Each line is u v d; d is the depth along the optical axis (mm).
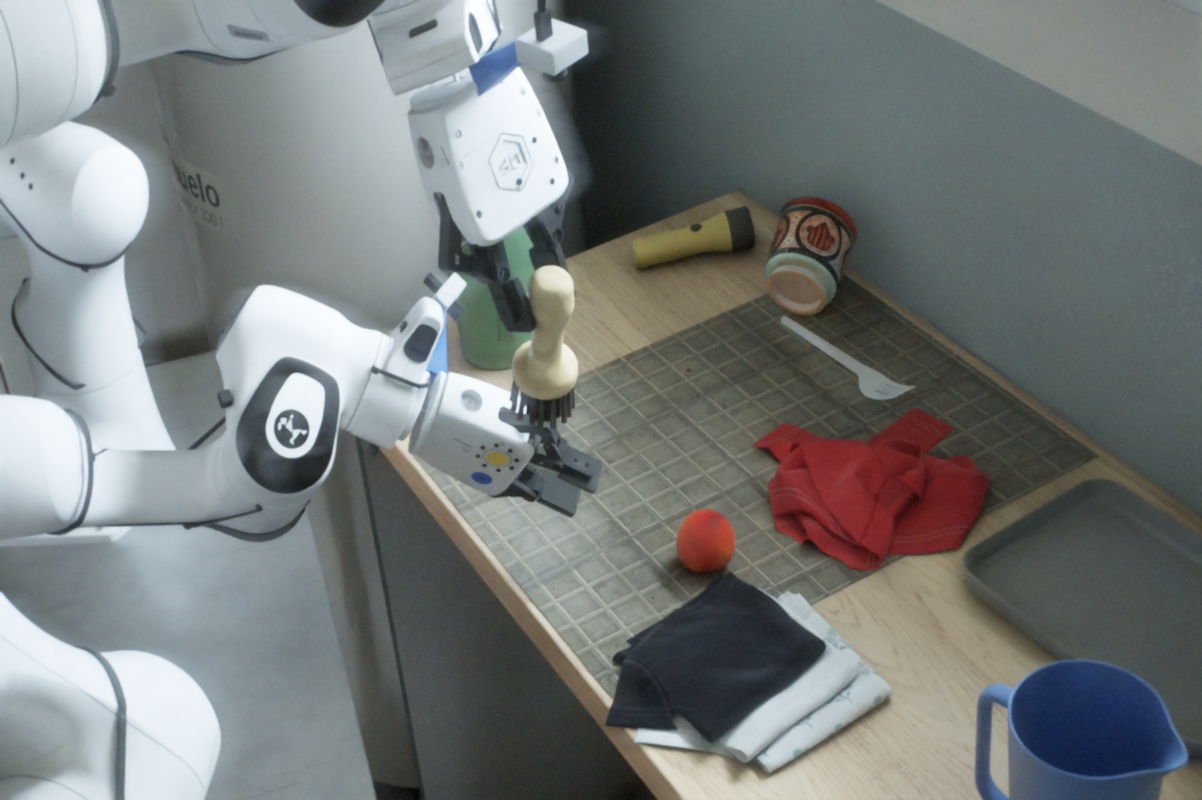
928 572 1669
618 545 1748
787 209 2040
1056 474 1763
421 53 1182
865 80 1973
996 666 1561
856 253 2103
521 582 1719
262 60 2086
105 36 1142
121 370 1774
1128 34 1582
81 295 1701
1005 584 1641
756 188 2268
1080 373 1796
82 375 1751
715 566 1683
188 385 2024
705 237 2150
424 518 2239
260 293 1570
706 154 2359
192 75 2150
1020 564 1660
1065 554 1665
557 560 1740
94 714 981
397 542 2232
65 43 995
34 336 1734
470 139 1251
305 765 1524
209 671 1633
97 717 982
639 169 2554
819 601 1653
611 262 2186
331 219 2183
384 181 2160
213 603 1710
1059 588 1629
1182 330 1641
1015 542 1679
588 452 1876
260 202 2195
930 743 1497
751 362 1977
